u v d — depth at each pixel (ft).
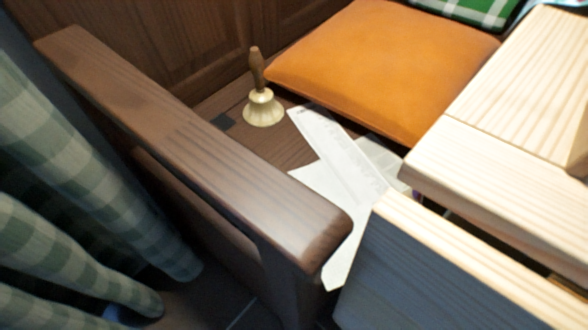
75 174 1.468
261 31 2.348
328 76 1.941
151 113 1.139
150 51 1.790
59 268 1.629
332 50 1.996
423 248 0.705
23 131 1.216
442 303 0.816
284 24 2.507
